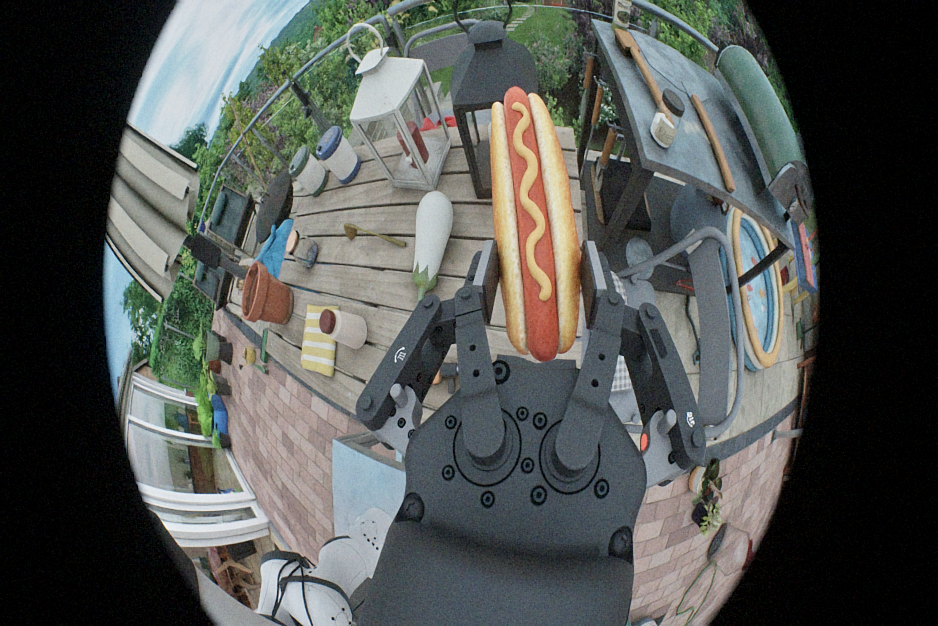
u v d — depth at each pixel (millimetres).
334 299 523
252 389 1551
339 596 181
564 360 75
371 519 446
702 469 508
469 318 97
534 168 124
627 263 872
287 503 1156
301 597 136
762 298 524
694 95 284
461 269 450
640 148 341
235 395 1651
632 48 353
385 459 560
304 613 115
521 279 131
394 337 453
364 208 569
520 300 128
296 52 2751
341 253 553
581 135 917
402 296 470
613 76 454
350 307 502
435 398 402
